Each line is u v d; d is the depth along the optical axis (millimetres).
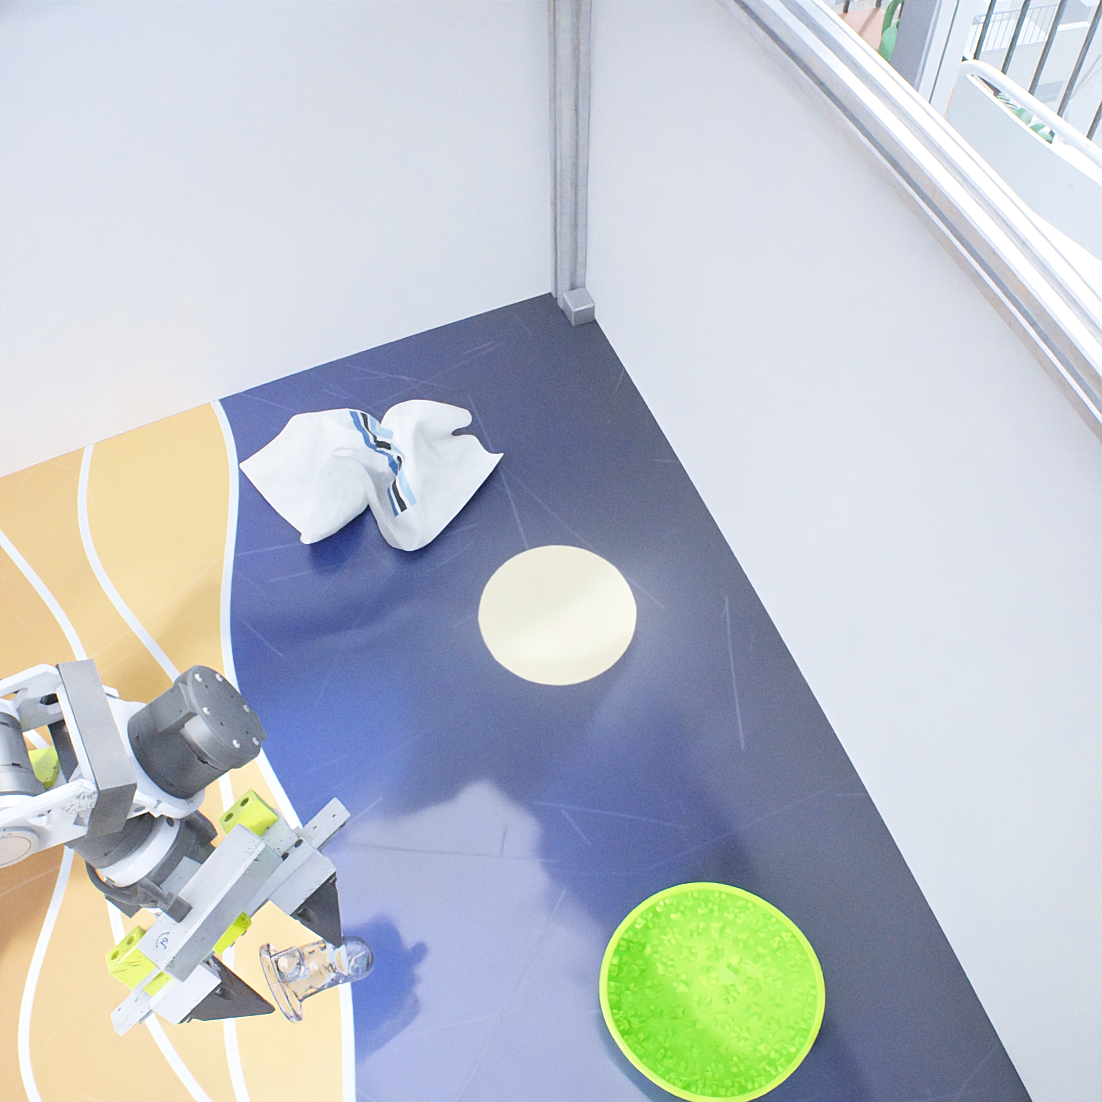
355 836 906
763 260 769
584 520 1064
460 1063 809
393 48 881
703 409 987
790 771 929
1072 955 661
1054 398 516
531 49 935
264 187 949
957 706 718
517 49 930
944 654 713
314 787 929
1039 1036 736
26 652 999
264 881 583
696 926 825
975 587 649
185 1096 794
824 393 754
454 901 877
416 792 926
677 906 817
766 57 656
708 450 1012
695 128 792
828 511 814
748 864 888
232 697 605
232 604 1023
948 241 508
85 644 1003
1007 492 584
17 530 1071
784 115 664
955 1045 803
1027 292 465
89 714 531
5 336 960
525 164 1049
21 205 855
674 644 994
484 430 1122
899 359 645
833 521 811
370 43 868
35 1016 823
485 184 1051
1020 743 653
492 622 1009
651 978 819
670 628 1002
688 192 847
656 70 816
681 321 962
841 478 775
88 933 861
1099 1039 653
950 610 687
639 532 1056
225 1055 811
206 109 857
